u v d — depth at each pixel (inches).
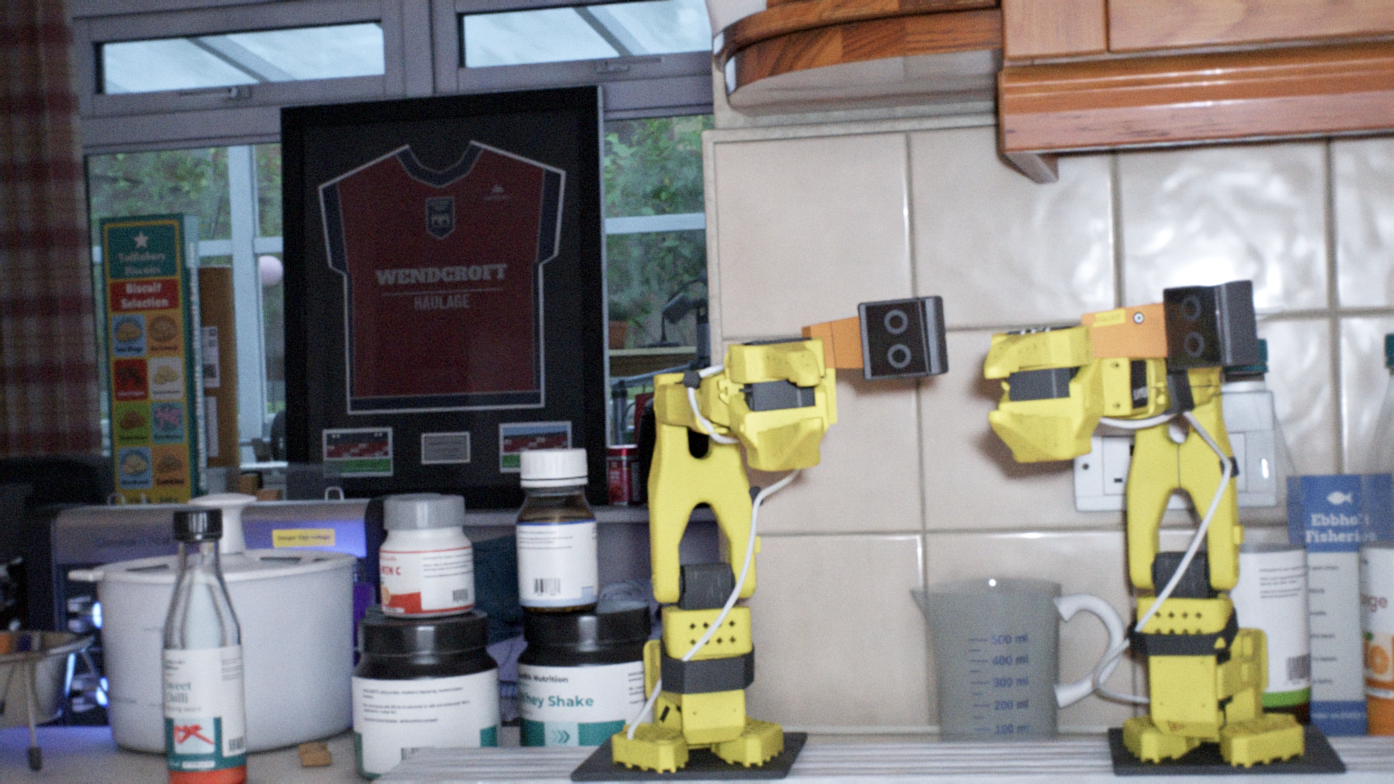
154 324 182.52
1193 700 51.15
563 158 176.75
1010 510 64.80
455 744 60.93
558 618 62.21
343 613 69.21
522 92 177.06
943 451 65.18
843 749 57.08
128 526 79.45
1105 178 63.88
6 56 174.68
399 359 179.02
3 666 65.42
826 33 54.98
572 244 176.27
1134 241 63.76
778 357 42.09
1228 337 41.87
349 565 69.67
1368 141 62.21
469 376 177.59
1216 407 50.99
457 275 178.19
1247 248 63.05
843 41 54.60
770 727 55.53
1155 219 63.61
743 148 66.29
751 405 43.50
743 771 53.54
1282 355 62.91
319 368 180.77
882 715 65.85
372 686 61.09
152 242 182.34
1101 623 64.28
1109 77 51.83
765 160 66.15
